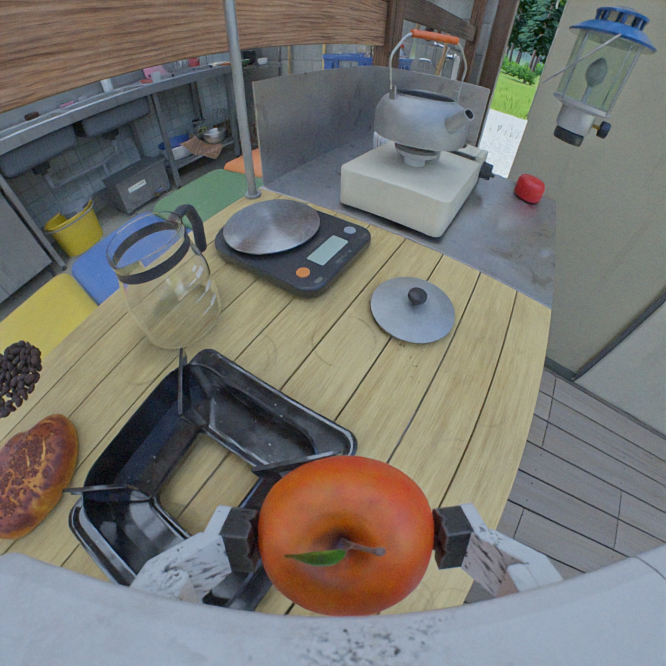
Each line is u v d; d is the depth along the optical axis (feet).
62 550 0.557
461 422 0.887
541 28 59.376
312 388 0.944
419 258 1.335
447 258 1.349
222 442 0.772
